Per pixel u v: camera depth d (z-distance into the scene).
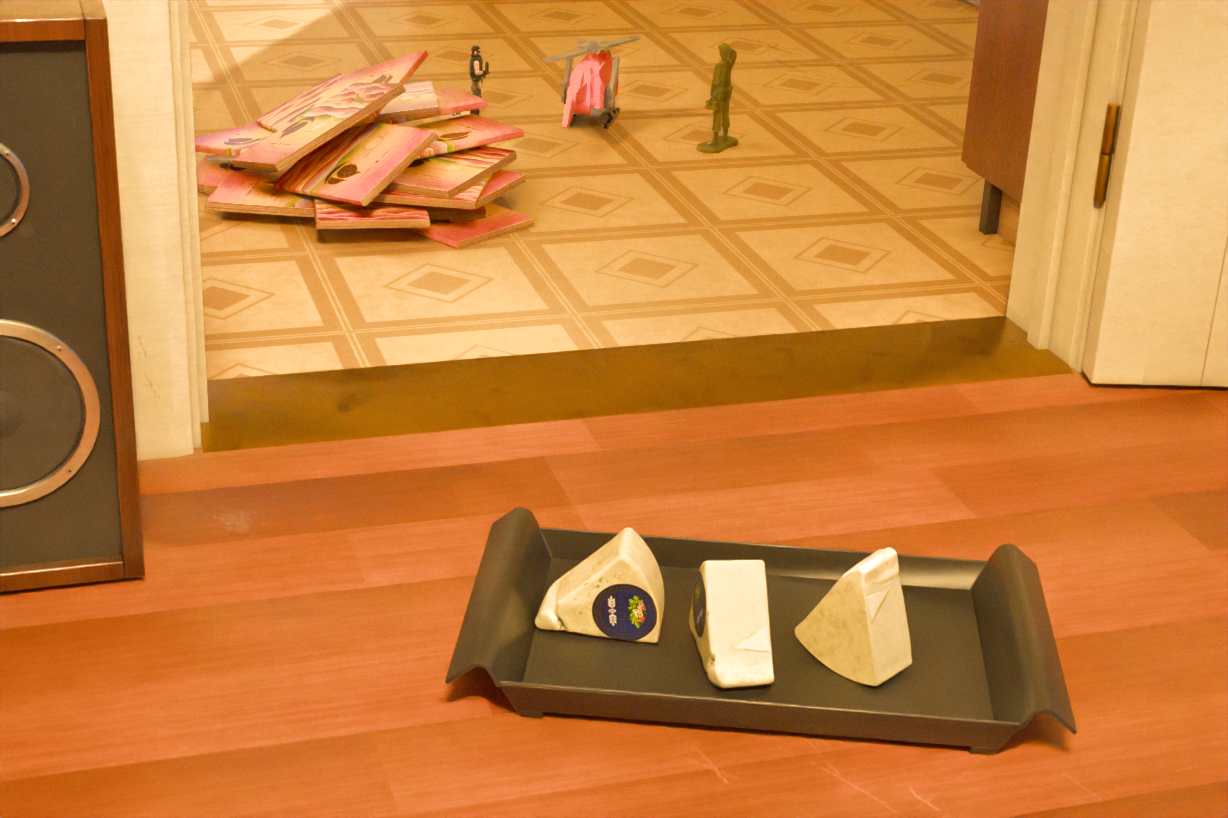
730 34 3.345
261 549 1.614
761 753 1.374
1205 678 1.491
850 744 1.389
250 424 1.822
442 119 2.795
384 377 1.935
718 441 1.843
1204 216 1.916
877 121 2.883
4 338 1.446
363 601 1.543
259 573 1.577
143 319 1.701
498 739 1.376
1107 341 1.968
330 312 2.100
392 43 3.188
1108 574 1.636
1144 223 1.916
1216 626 1.564
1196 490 1.790
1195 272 1.940
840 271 2.285
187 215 1.689
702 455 1.814
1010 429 1.896
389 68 2.463
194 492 1.702
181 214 1.687
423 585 1.570
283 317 2.081
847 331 2.100
